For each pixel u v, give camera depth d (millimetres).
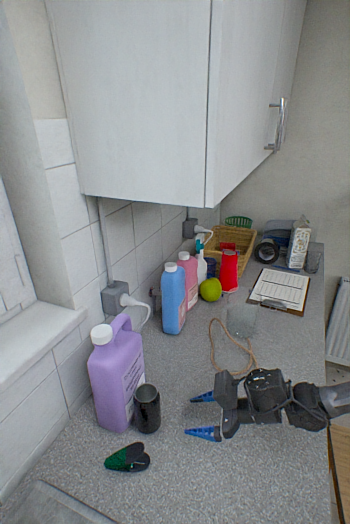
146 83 543
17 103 566
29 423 695
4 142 619
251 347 1011
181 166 583
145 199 647
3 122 598
